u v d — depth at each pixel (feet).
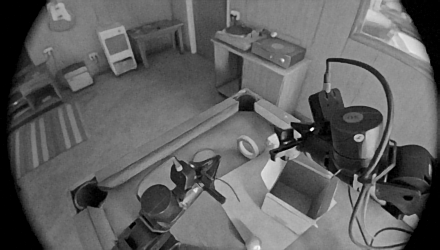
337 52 4.772
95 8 7.553
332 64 5.046
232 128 3.159
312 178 2.080
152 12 9.381
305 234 2.039
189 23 9.450
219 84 7.824
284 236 2.021
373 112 0.708
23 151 5.904
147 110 7.382
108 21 8.249
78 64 8.001
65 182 5.204
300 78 5.583
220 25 8.214
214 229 2.098
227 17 7.218
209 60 10.109
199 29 9.548
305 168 2.054
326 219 2.143
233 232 2.075
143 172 2.594
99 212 2.064
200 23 9.232
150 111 7.341
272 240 1.996
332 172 0.907
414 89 3.684
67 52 7.768
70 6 6.801
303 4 4.801
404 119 4.164
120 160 2.553
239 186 2.441
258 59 5.330
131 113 7.270
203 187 1.536
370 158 0.700
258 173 2.569
